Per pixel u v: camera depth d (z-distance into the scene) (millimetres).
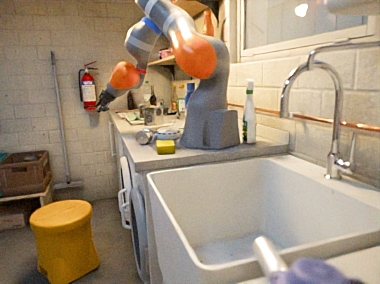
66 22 2512
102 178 2873
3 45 2405
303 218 940
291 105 1145
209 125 1146
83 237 1734
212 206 1092
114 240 2155
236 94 1583
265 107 1323
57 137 2672
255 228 1164
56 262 1659
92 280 1730
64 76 2590
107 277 1752
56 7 2468
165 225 756
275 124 1261
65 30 2522
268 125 1313
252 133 1185
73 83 2624
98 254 1988
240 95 1541
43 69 2529
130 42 1374
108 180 2895
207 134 1158
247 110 1188
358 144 864
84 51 2600
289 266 541
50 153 2680
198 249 1073
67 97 2632
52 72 2555
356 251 589
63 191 2783
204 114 1148
